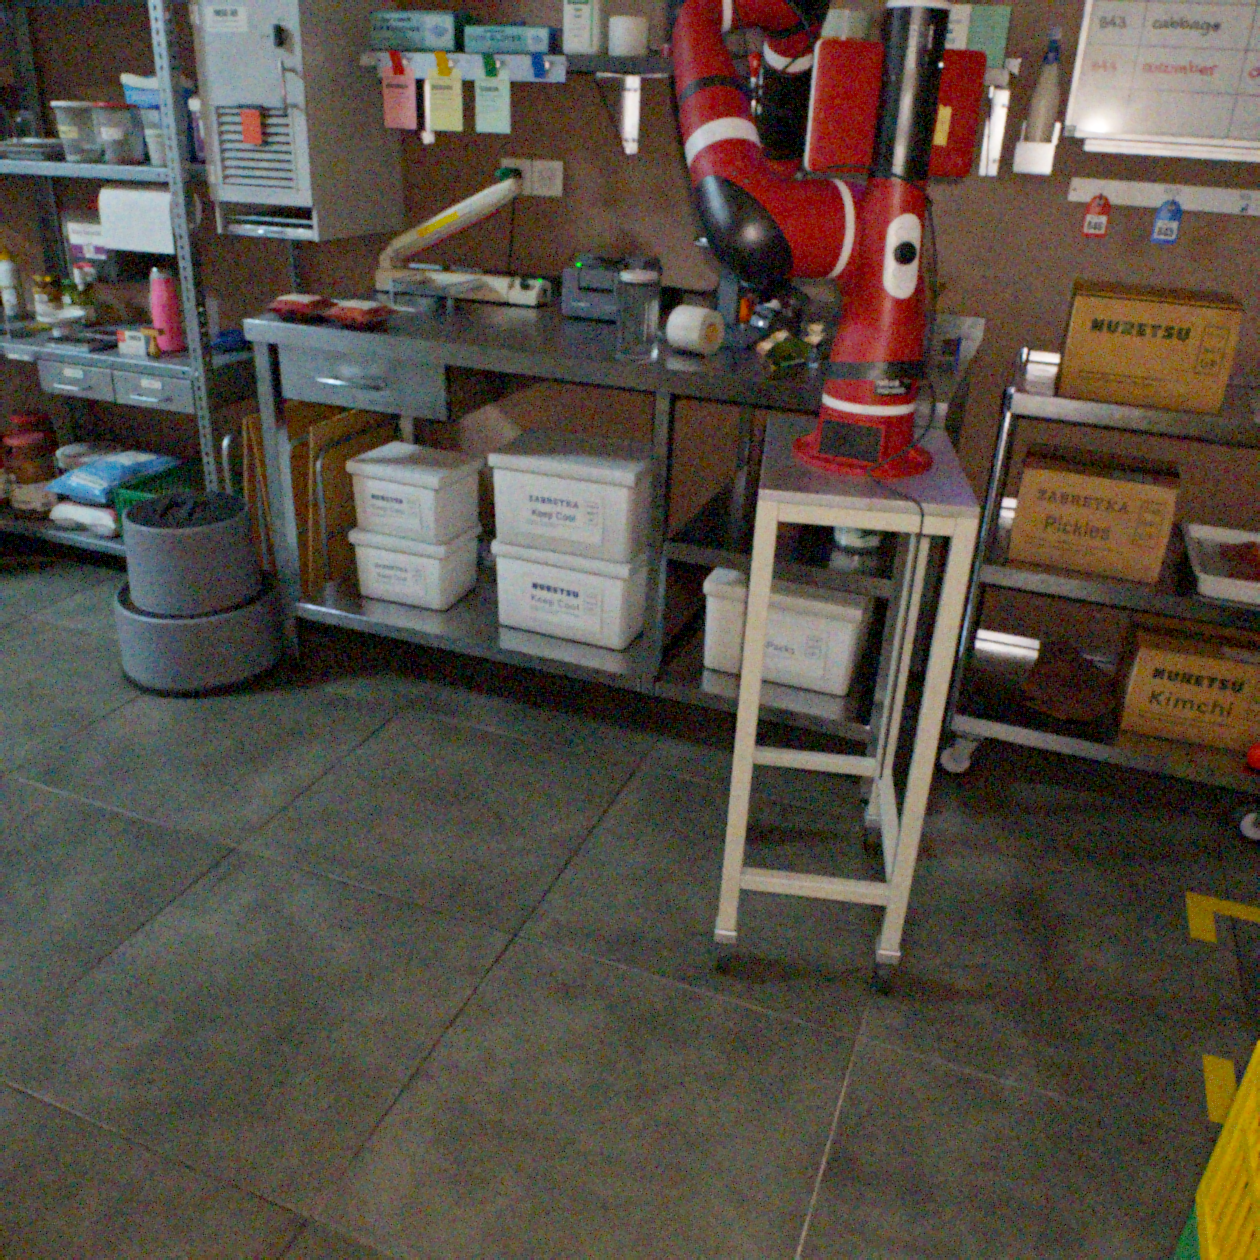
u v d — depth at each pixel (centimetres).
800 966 186.9
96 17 302.3
